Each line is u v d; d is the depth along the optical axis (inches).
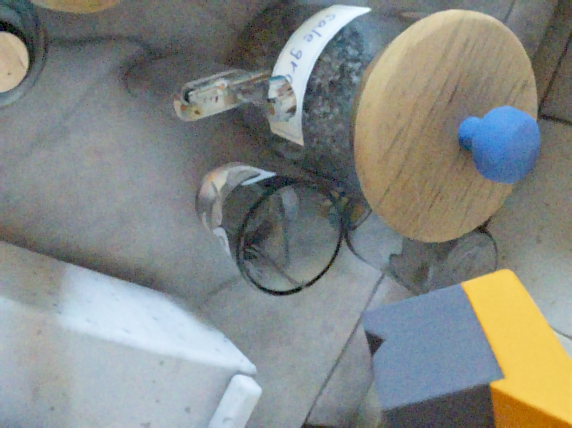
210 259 12.66
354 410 16.31
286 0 11.76
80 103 10.39
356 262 14.68
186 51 11.08
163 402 9.35
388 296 15.58
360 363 15.83
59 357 8.24
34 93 9.92
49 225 10.74
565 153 14.31
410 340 2.07
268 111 8.43
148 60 10.72
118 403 8.94
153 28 10.64
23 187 10.29
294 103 8.17
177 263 12.30
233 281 13.09
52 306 8.29
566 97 14.74
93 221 11.15
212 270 12.76
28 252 9.83
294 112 8.27
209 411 9.86
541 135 14.98
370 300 15.38
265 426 14.85
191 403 9.63
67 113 10.32
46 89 10.01
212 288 12.89
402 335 2.11
